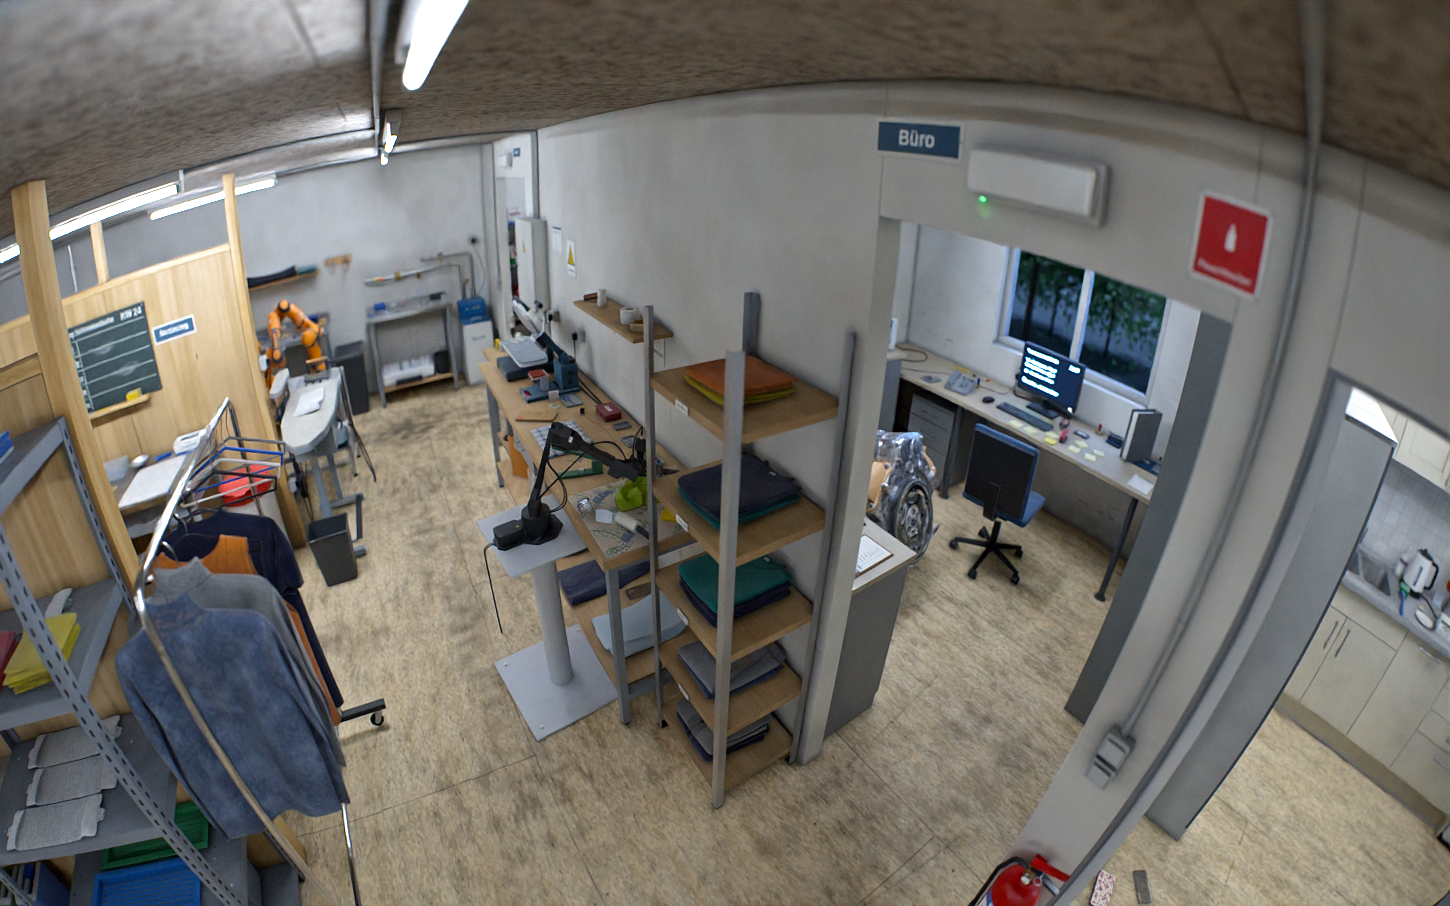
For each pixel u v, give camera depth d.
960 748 2.342
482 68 1.121
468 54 0.945
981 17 0.609
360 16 0.558
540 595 2.400
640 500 2.357
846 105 1.399
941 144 1.186
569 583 2.953
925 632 3.013
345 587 3.071
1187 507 0.865
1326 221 0.528
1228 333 1.554
